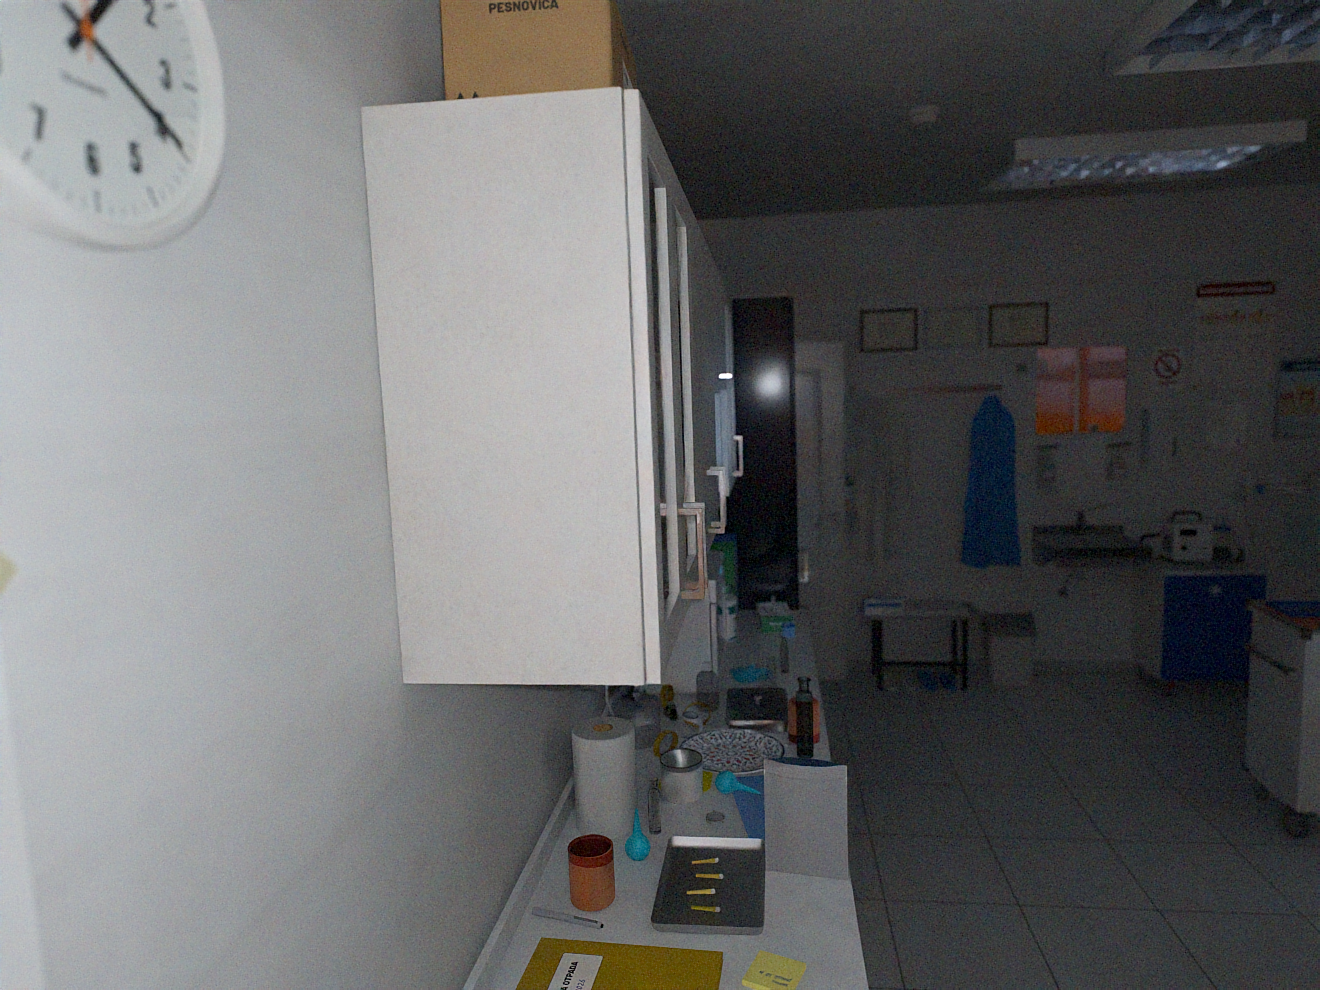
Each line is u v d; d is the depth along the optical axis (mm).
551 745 1806
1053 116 3338
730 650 2949
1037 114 3305
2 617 528
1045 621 5202
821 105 3107
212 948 716
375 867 1008
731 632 3044
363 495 997
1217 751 4073
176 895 675
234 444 759
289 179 856
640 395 1008
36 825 549
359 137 1006
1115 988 2527
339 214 955
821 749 2125
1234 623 4657
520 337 1015
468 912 1305
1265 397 4902
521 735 1595
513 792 1540
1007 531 5078
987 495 5050
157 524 662
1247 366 4892
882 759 4114
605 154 978
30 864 544
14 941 530
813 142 3580
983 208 4957
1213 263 4848
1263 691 3447
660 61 2636
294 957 836
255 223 798
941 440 5144
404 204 1012
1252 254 4819
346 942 937
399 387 1041
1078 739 4262
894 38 2523
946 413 5121
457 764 1273
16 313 542
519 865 1566
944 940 2771
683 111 3120
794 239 5103
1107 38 2580
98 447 606
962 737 4334
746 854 1659
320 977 883
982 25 2453
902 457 5070
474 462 1041
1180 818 3475
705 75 2768
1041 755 4097
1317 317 4819
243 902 759
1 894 522
